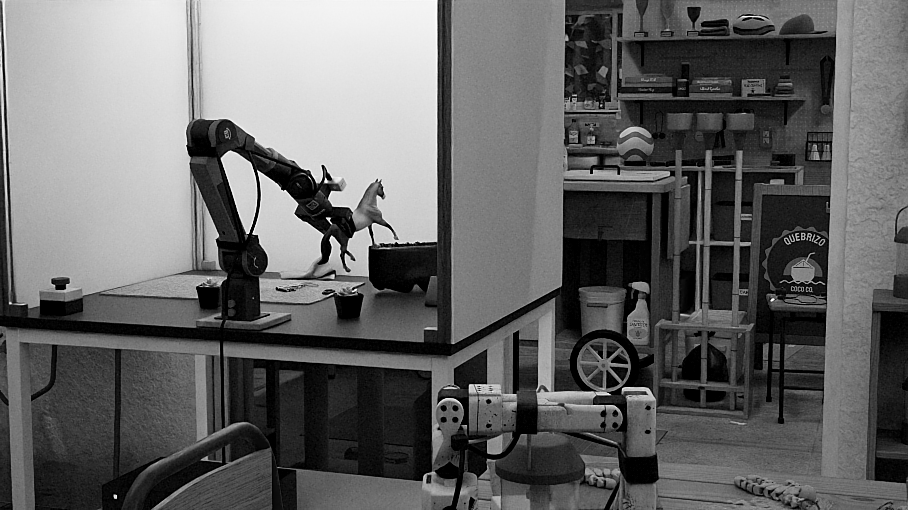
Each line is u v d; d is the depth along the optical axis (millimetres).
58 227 3110
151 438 3909
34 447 4046
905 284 3026
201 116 3668
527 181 3035
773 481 1775
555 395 1132
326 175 2973
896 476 3236
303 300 3111
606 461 1872
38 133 3025
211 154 2660
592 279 6121
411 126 3480
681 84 7382
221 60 3640
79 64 3165
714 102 7556
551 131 3228
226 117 3654
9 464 4083
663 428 5033
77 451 3998
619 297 5588
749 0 7432
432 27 3430
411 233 3514
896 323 3196
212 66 3651
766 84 7453
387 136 3505
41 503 4061
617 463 1856
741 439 4871
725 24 7290
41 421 4027
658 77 7410
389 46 3475
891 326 3200
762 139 7461
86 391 3963
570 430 1096
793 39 7331
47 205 3066
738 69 7493
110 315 2916
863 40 3148
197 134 2690
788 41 7306
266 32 3586
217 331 2738
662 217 5505
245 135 2741
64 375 3982
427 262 3269
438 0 2501
